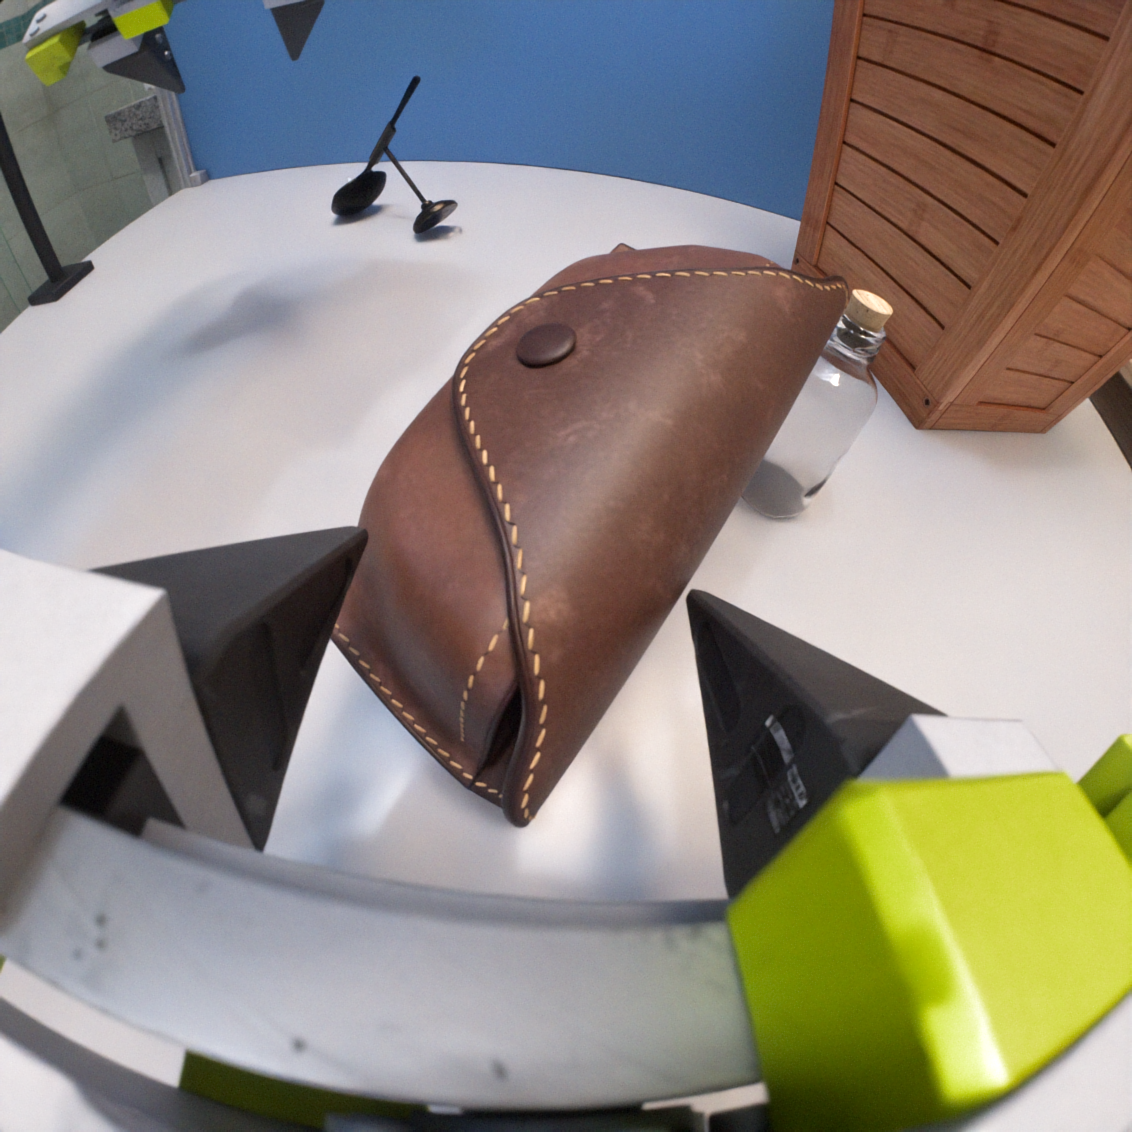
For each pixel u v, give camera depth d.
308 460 0.208
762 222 0.419
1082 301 0.172
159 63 0.116
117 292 0.290
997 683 0.184
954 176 0.172
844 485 0.232
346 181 0.405
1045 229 0.135
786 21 0.266
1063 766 0.164
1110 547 0.248
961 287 0.201
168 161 0.515
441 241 0.325
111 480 0.193
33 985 0.080
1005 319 0.180
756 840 0.063
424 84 0.365
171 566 0.052
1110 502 0.277
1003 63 0.106
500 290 0.290
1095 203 0.108
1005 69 0.107
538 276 0.304
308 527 0.190
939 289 0.216
